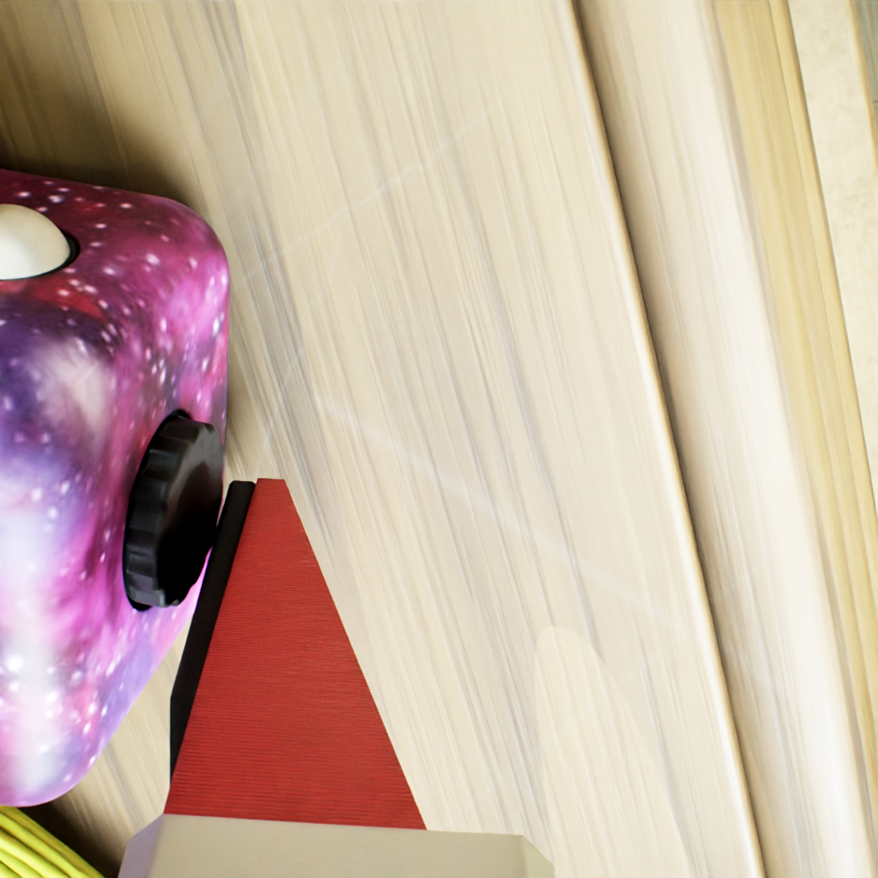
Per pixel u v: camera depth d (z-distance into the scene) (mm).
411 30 111
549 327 118
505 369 121
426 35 111
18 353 95
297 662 95
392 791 81
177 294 109
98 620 104
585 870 140
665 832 136
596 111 111
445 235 117
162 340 107
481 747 137
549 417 122
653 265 115
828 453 125
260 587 105
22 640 100
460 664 134
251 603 102
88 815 151
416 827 78
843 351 146
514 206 115
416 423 124
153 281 108
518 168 114
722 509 122
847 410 147
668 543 124
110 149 120
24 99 120
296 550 111
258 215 120
